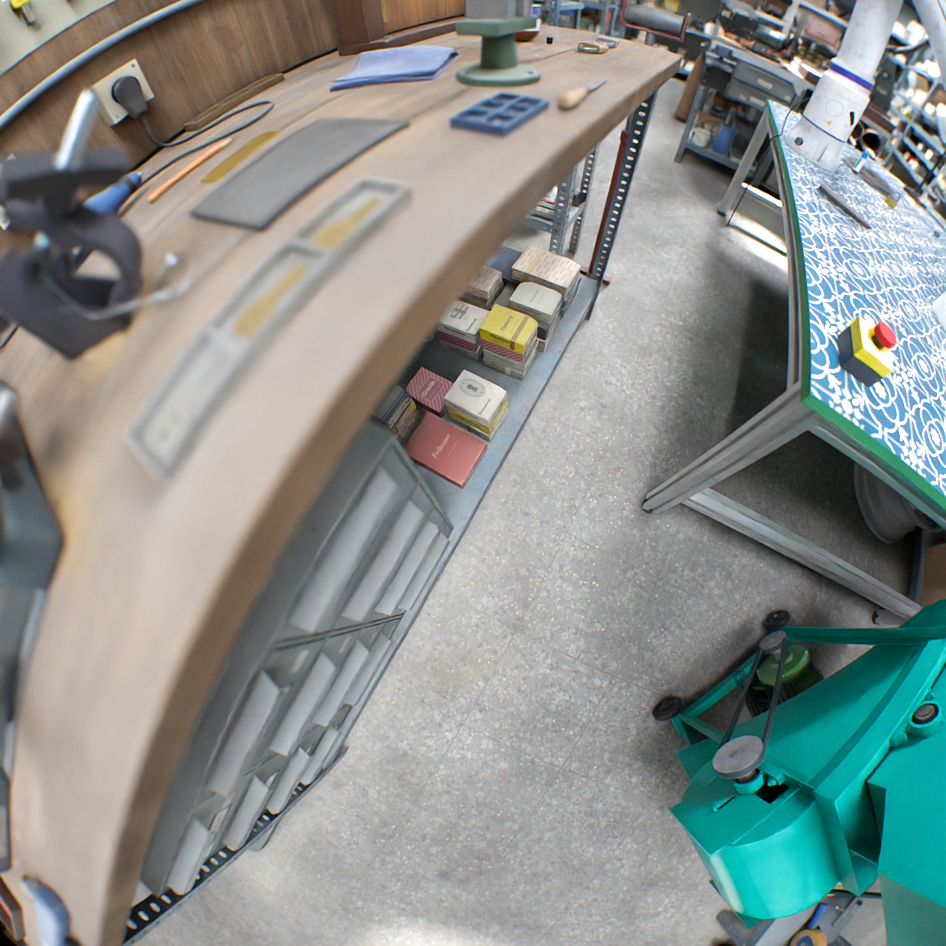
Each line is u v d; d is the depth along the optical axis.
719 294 1.353
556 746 0.814
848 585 0.754
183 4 0.164
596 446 1.110
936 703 0.241
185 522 0.131
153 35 0.173
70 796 0.070
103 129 0.215
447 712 0.851
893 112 1.502
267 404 0.150
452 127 0.241
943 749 0.179
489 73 0.282
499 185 0.206
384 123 0.245
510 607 0.952
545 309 0.919
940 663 0.295
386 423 0.787
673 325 1.280
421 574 0.704
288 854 0.645
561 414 1.146
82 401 0.156
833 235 0.521
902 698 0.309
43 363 0.172
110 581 0.119
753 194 1.373
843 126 0.524
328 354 0.159
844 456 1.097
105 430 0.148
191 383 0.152
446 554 0.846
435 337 1.057
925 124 1.024
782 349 1.262
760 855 0.277
